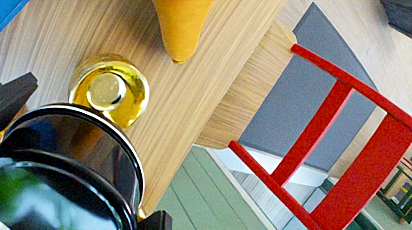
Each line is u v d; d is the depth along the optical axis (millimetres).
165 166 352
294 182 2217
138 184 121
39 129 85
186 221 763
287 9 1130
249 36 290
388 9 1397
